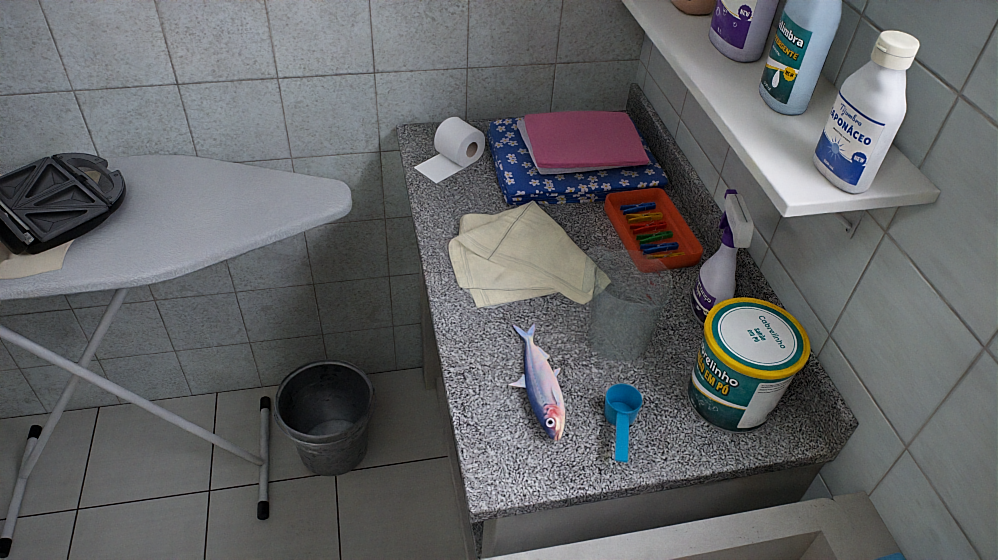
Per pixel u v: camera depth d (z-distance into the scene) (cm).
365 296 201.3
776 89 92.9
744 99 96.6
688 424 110.1
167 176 146.2
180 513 188.3
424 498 195.5
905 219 90.5
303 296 196.5
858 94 77.3
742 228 109.9
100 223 133.0
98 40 139.1
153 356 200.5
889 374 96.3
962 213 81.7
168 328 194.5
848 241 101.8
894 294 93.9
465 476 101.7
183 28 141.0
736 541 96.9
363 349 216.1
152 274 127.1
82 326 187.9
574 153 147.2
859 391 102.8
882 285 95.9
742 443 108.1
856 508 101.4
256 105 155.4
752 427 108.6
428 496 196.0
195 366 206.7
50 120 148.1
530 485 101.3
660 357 119.2
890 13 89.1
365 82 156.9
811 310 112.2
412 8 147.7
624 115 159.1
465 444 105.4
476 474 102.1
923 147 86.3
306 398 201.1
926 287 88.2
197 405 212.4
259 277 188.7
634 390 109.2
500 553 110.5
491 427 107.8
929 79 84.2
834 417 106.1
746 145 88.7
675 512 113.1
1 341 185.7
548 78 165.5
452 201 145.3
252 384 216.9
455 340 119.4
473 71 160.4
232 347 204.4
